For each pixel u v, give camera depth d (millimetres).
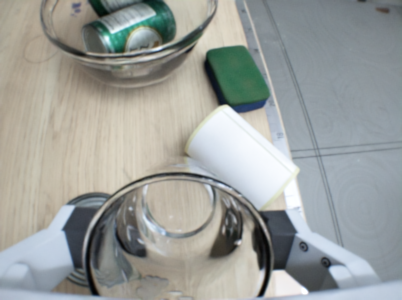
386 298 50
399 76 1704
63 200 299
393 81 1674
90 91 365
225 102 348
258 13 1811
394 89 1641
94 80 374
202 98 375
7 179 301
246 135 276
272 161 265
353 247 1175
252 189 263
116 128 344
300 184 1293
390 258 1161
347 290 54
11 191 295
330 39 1776
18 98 351
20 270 62
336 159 1369
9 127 331
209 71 378
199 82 386
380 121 1509
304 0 1951
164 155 335
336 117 1485
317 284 80
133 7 328
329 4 1971
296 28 1783
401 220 1249
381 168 1371
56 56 388
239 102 341
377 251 1173
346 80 1620
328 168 1343
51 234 78
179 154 337
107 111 354
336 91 1570
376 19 1971
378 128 1485
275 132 361
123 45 312
